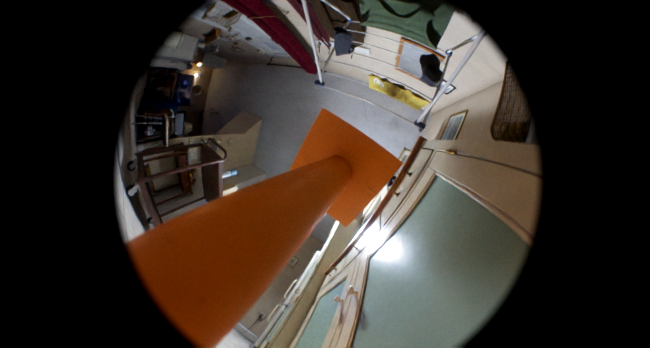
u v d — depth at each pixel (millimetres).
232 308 63
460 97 812
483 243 91
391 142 2044
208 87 3344
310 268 1572
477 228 112
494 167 107
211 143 1876
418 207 321
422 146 469
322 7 458
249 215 123
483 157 136
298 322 556
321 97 2220
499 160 99
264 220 132
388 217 481
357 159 516
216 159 798
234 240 95
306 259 2533
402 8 226
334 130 515
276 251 128
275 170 3050
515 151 68
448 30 290
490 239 82
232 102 3033
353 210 583
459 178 190
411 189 410
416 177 405
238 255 90
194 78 2597
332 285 610
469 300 62
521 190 53
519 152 61
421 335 79
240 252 93
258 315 1212
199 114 3871
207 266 64
